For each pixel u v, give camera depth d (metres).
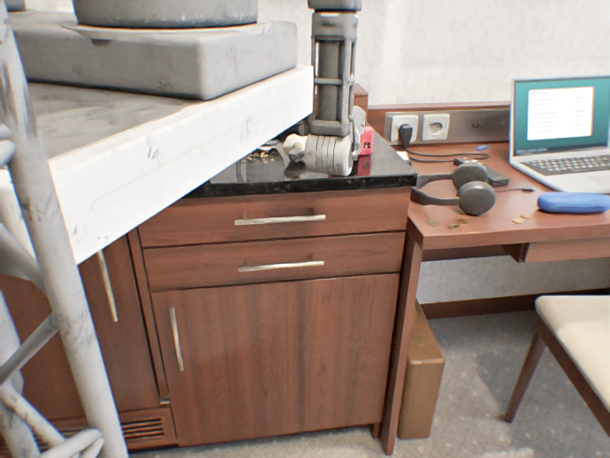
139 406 1.131
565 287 1.871
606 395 0.936
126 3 0.302
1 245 0.127
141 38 0.298
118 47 0.306
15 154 0.106
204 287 1.003
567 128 1.289
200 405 1.161
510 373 1.585
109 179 0.217
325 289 1.048
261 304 1.041
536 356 1.256
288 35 0.397
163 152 0.251
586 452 1.321
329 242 0.991
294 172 0.926
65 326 0.129
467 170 1.083
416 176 0.928
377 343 1.152
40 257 0.119
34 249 0.117
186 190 0.277
